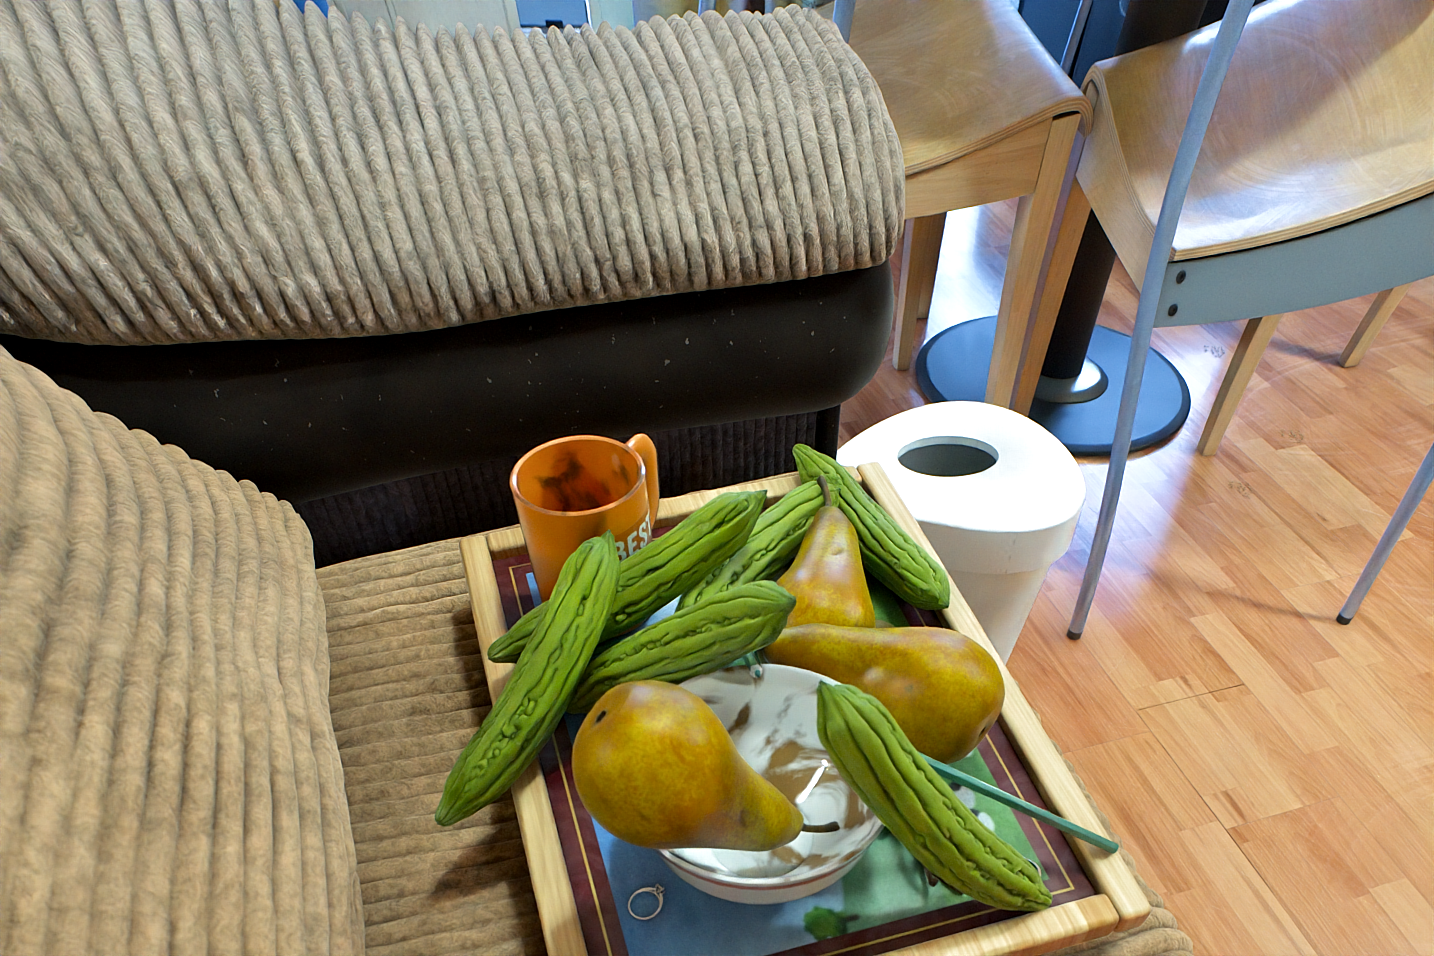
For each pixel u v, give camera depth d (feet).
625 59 2.214
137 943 1.126
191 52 2.005
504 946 1.779
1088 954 1.782
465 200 2.031
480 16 6.942
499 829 1.974
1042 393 5.574
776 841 1.530
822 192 2.185
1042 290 4.482
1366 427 5.581
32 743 1.111
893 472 3.233
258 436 2.160
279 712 1.418
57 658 1.168
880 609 2.061
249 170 1.953
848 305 2.389
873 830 1.487
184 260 1.938
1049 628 4.514
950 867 1.503
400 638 2.213
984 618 3.396
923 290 6.071
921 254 5.249
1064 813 1.740
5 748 1.083
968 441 3.427
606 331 2.260
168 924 1.164
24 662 1.144
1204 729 4.173
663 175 2.109
